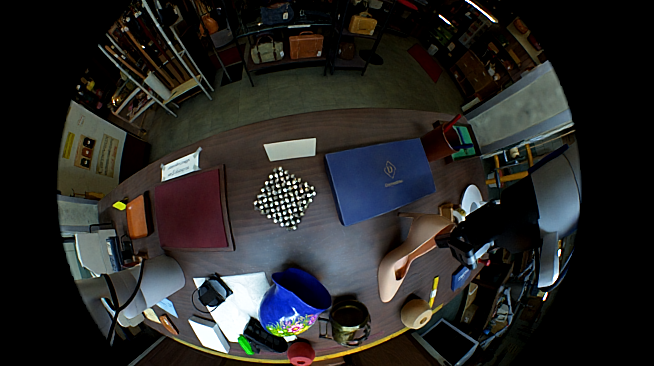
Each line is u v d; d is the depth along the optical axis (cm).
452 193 31.3
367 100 138.2
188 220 23.4
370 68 147.8
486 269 128.8
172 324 17.1
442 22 111.6
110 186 43.0
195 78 84.4
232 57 134.2
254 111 125.5
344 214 23.4
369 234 27.8
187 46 59.4
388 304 25.9
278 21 65.3
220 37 116.3
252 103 126.5
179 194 23.9
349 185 24.1
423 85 156.0
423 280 27.4
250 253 25.3
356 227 27.8
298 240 26.6
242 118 123.6
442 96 159.0
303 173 28.3
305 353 18.6
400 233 28.4
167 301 19.3
